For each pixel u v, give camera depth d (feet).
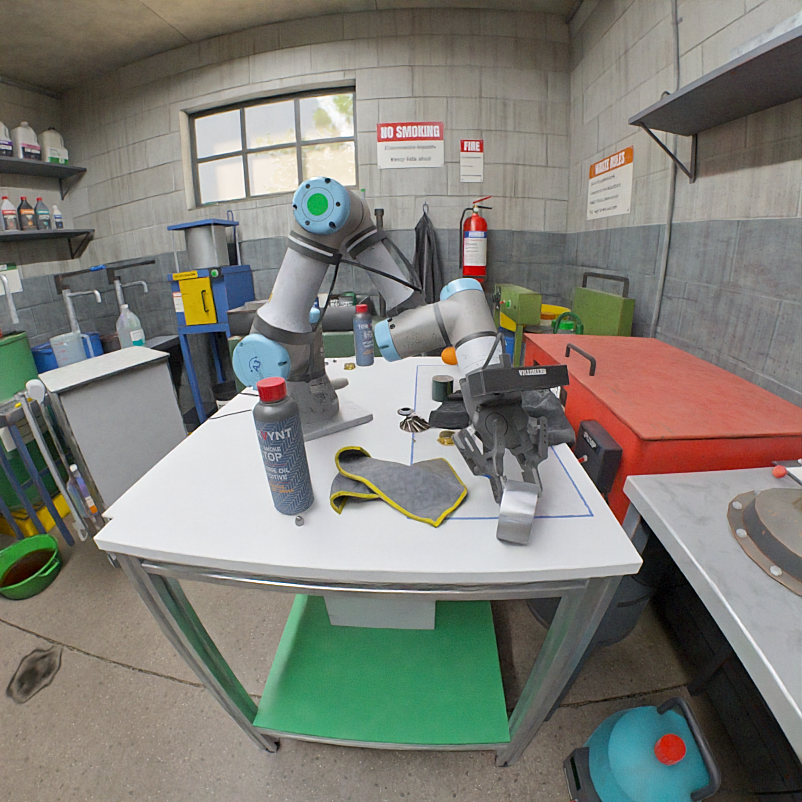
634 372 2.667
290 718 2.237
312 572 1.248
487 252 6.999
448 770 2.391
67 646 3.109
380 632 2.979
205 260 6.176
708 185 2.788
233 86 5.635
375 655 2.768
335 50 5.360
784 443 1.697
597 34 4.071
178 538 1.336
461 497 1.533
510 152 6.126
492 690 2.441
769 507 1.150
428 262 6.665
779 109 1.746
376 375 3.212
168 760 2.268
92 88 5.394
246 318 6.011
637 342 3.666
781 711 0.611
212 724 2.654
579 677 3.073
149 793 1.969
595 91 4.597
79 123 5.727
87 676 2.832
